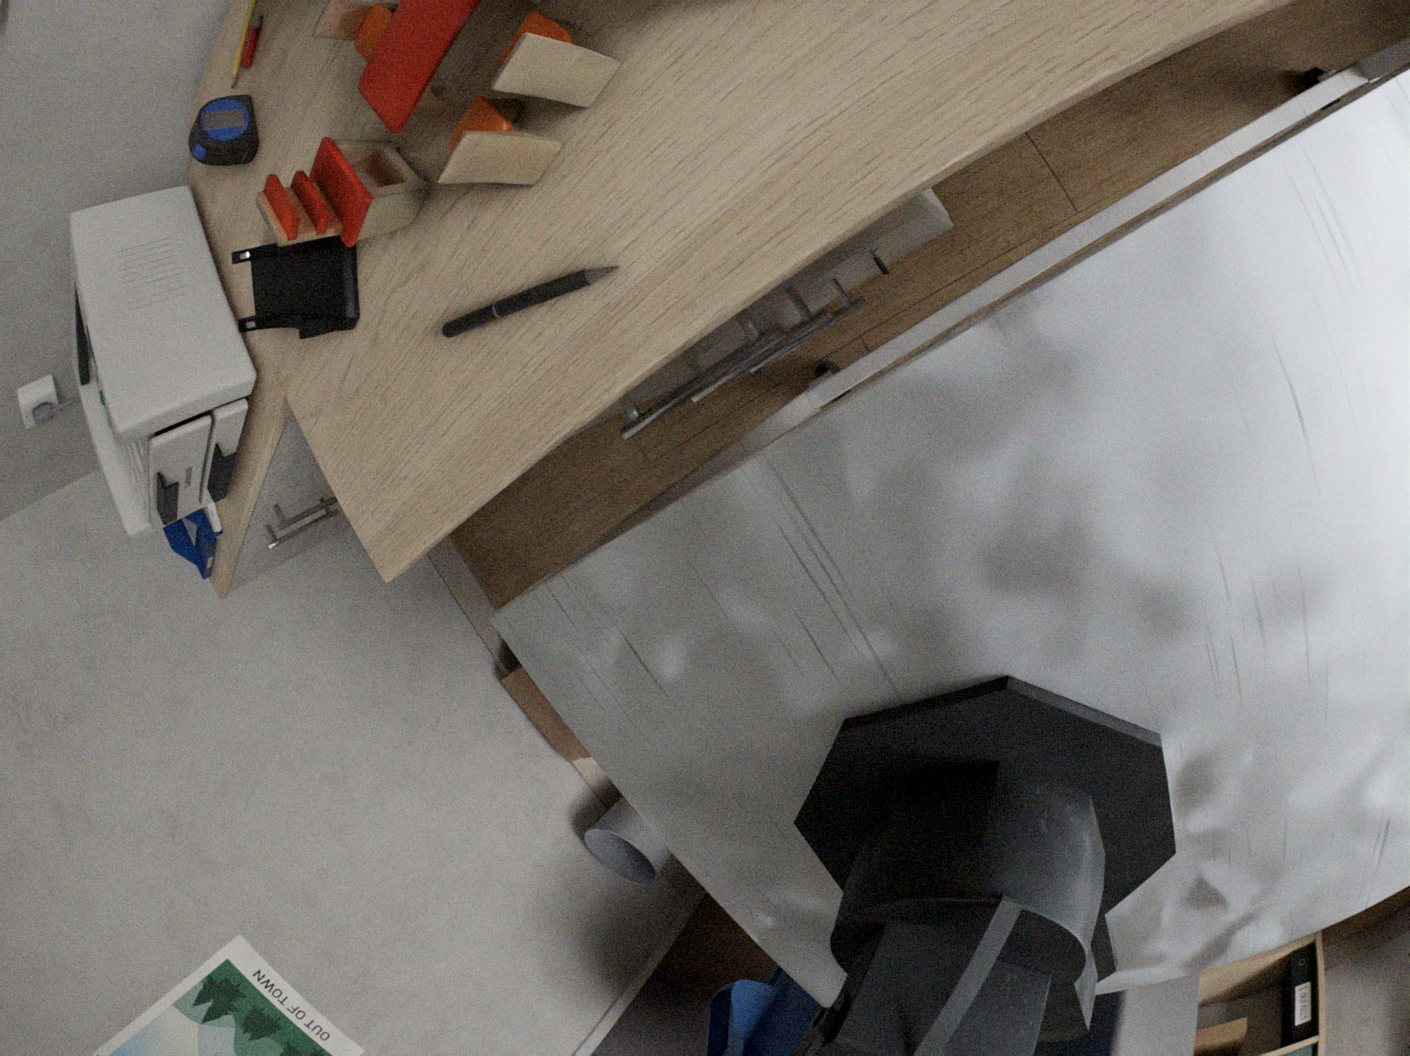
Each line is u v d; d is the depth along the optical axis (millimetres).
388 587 1516
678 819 382
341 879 1100
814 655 273
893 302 887
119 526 999
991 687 227
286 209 261
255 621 1208
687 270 270
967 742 238
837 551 247
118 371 441
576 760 1714
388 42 230
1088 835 195
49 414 637
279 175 399
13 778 591
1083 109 600
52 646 782
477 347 354
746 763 325
